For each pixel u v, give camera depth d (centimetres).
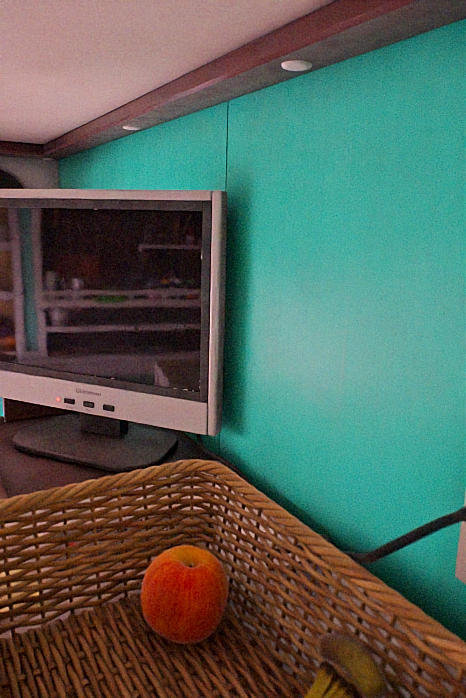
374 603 32.6
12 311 82.5
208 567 40.8
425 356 45.1
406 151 44.9
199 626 39.2
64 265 77.2
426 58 42.4
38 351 82.2
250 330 68.7
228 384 74.9
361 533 54.0
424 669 29.4
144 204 70.2
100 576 45.0
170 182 85.3
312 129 54.9
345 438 54.8
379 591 32.2
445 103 41.3
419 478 46.9
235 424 74.3
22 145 130.6
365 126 48.6
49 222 76.7
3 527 40.8
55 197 75.0
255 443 70.1
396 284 47.2
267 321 65.1
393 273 47.3
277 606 40.6
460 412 42.7
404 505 48.7
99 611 44.5
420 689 38.5
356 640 32.0
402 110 44.9
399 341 47.4
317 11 43.8
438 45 41.3
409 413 47.2
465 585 43.7
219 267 68.1
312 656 37.1
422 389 45.7
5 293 82.4
